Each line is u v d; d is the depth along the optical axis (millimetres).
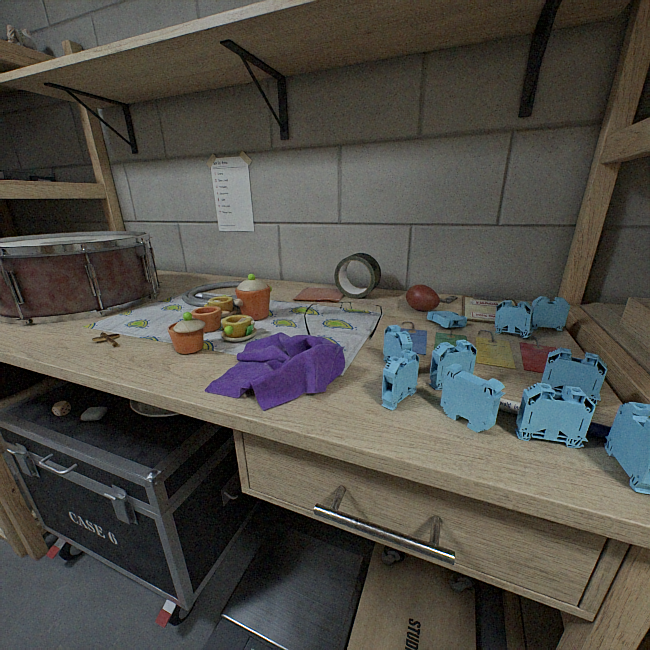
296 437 364
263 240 1029
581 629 349
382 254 901
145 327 667
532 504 282
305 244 979
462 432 354
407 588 931
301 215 952
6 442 877
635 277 709
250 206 1003
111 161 1153
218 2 836
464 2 530
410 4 533
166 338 611
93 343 597
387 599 906
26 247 644
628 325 568
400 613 875
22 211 1444
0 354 574
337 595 906
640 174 649
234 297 829
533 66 649
